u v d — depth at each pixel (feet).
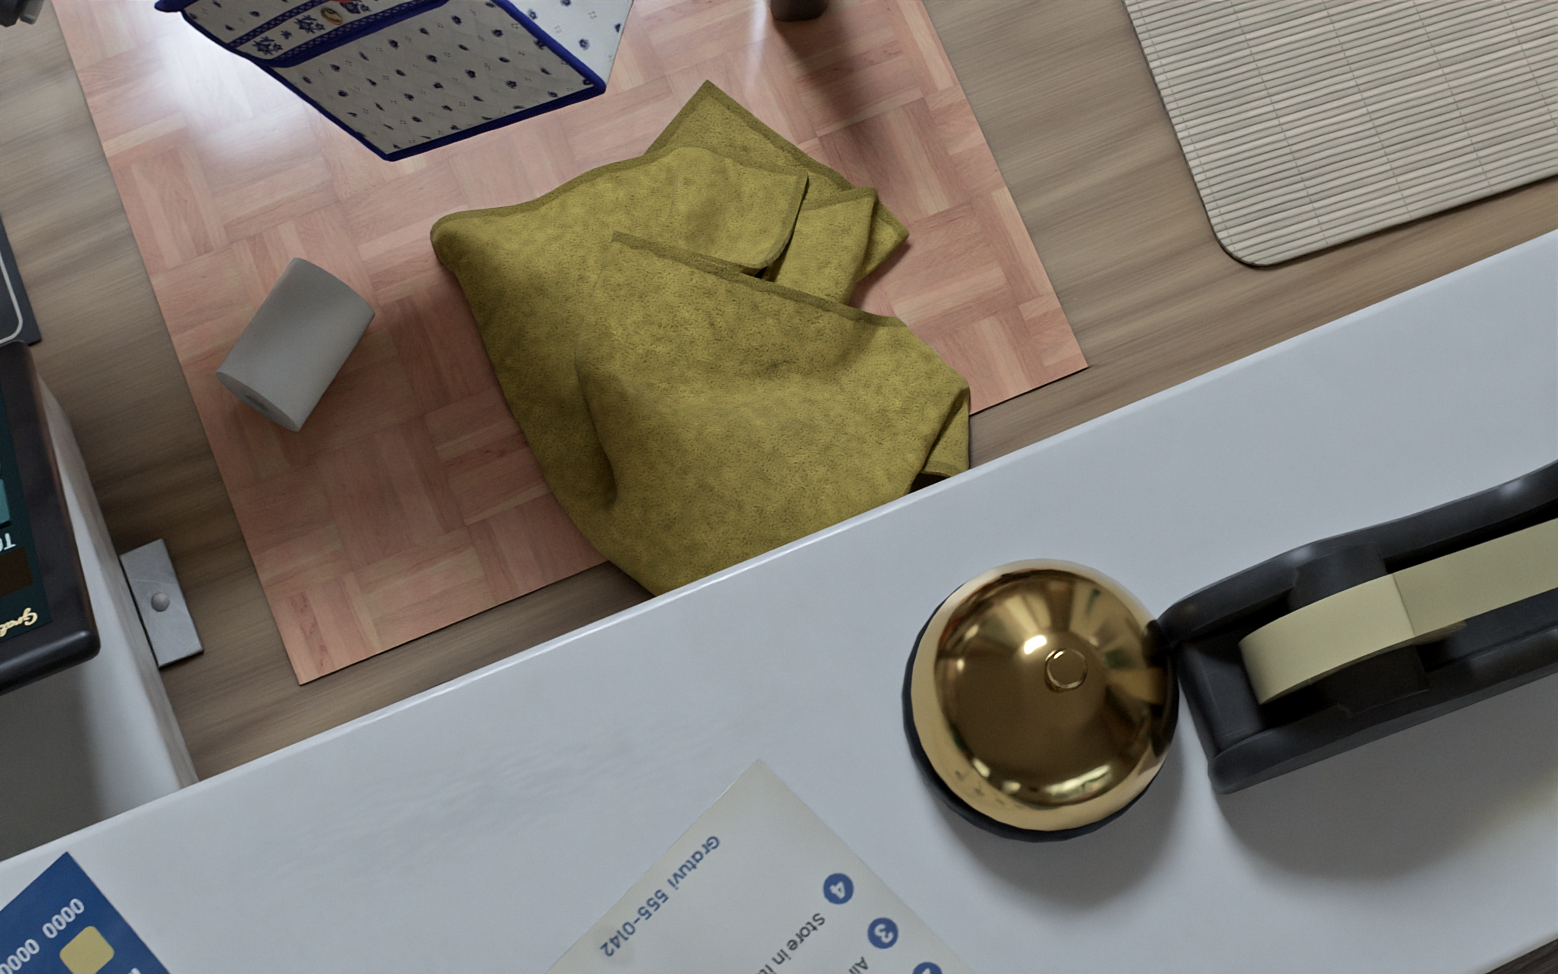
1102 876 2.788
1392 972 2.779
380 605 3.809
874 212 3.948
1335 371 2.923
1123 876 2.789
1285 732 2.696
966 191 3.990
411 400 3.878
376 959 2.733
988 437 3.911
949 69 4.032
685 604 2.831
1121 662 2.687
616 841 2.772
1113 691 2.675
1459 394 2.925
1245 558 2.871
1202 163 4.010
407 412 3.874
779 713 2.810
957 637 2.711
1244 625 2.780
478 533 3.839
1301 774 2.822
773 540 3.780
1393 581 2.630
